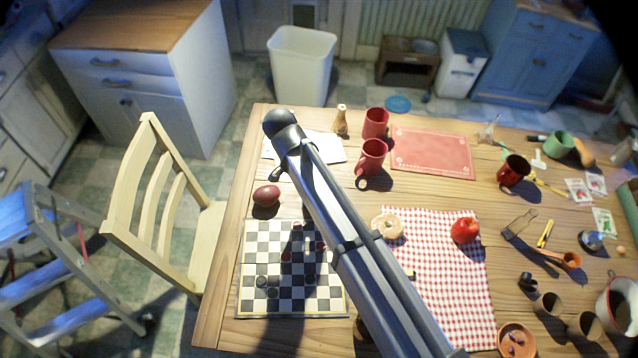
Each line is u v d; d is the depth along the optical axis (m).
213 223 1.275
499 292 0.828
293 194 0.992
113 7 1.602
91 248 1.717
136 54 1.392
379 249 0.436
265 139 1.107
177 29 1.437
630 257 0.868
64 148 1.903
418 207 0.966
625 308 0.763
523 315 0.794
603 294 0.767
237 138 2.124
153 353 1.443
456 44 2.005
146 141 0.888
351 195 0.989
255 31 2.446
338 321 0.797
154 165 2.013
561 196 0.987
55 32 1.659
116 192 0.758
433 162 1.049
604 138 2.164
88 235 1.758
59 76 1.775
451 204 0.971
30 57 1.518
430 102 2.305
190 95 1.642
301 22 2.392
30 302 1.551
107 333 1.484
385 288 0.443
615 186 1.011
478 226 0.857
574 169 1.047
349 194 0.991
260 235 0.916
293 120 0.637
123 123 1.873
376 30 2.319
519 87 2.120
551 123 2.222
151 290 1.598
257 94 2.349
